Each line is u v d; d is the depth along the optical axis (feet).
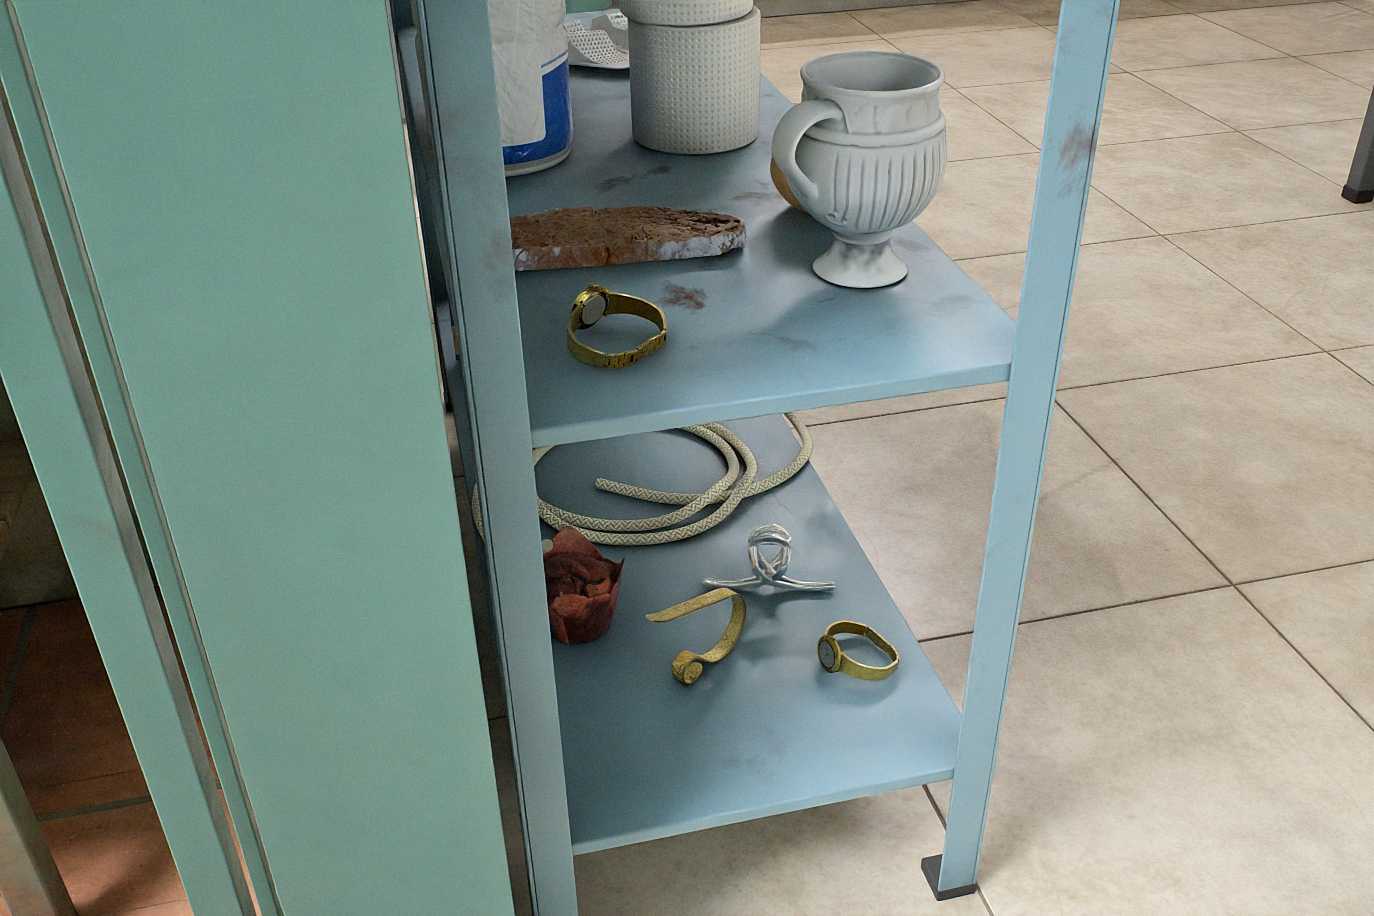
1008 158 7.537
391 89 1.570
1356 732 3.607
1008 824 3.352
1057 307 2.279
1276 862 3.235
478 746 2.187
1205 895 3.155
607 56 3.936
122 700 1.961
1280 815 3.362
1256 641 3.936
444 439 1.851
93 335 1.978
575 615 3.194
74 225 1.893
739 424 4.183
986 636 2.689
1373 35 9.614
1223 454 4.821
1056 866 3.236
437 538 1.939
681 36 3.124
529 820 2.658
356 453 1.829
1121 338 5.617
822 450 4.892
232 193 1.592
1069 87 2.053
